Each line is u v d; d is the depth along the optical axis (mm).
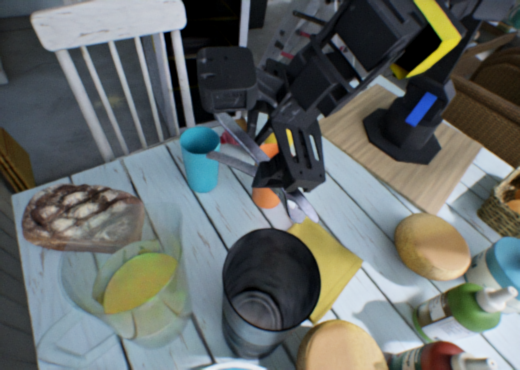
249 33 2695
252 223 532
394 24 187
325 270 487
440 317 396
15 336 765
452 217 608
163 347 389
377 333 438
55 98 1760
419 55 238
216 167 522
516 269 446
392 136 701
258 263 371
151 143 1630
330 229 548
